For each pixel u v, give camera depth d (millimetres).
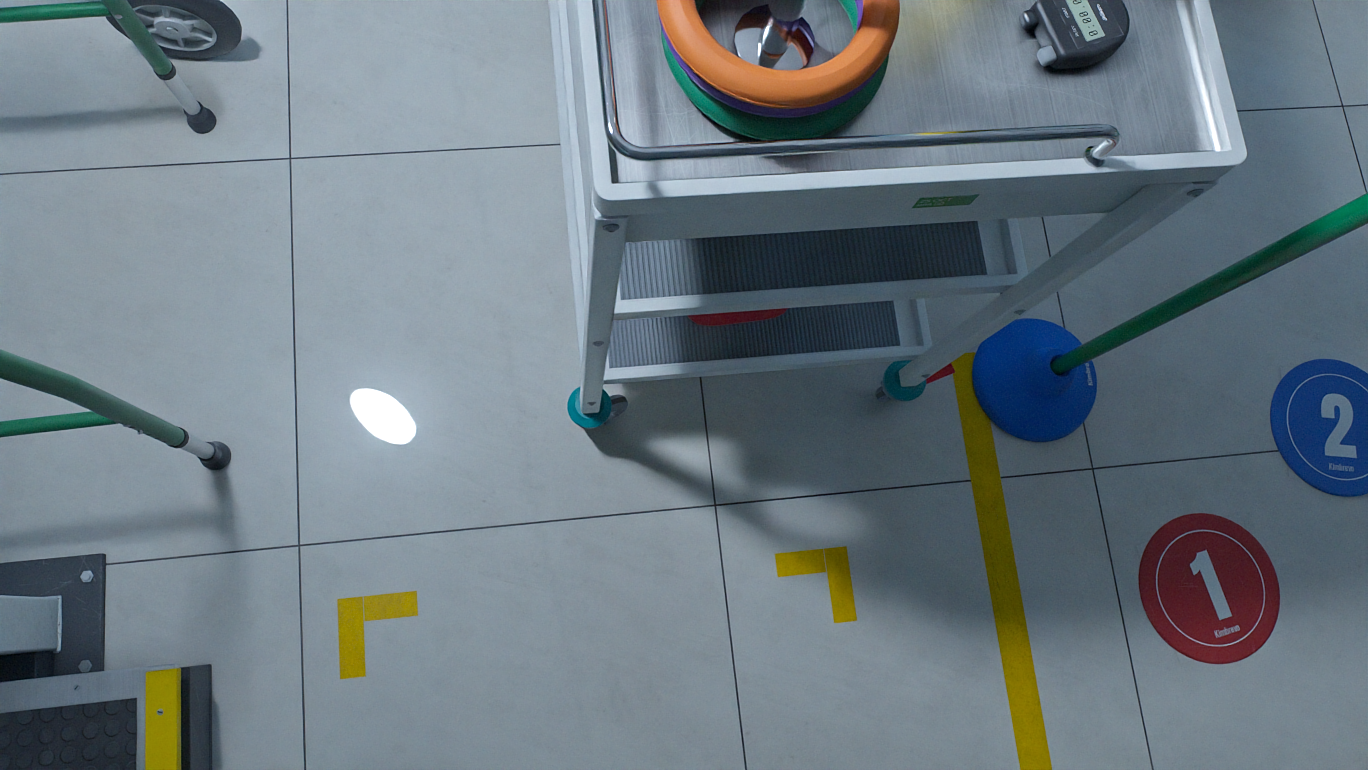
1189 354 1670
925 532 1552
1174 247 1714
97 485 1436
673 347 1368
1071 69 767
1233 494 1622
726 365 1352
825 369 1596
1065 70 767
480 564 1469
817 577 1518
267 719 1390
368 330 1531
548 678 1443
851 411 1584
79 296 1495
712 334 1379
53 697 1231
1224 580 1583
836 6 758
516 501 1496
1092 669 1531
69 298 1493
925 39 760
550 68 1665
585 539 1494
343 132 1600
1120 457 1615
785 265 1091
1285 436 1651
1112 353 1656
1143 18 785
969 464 1584
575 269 1361
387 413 1505
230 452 1462
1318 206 1763
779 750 1454
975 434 1597
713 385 1570
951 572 1542
